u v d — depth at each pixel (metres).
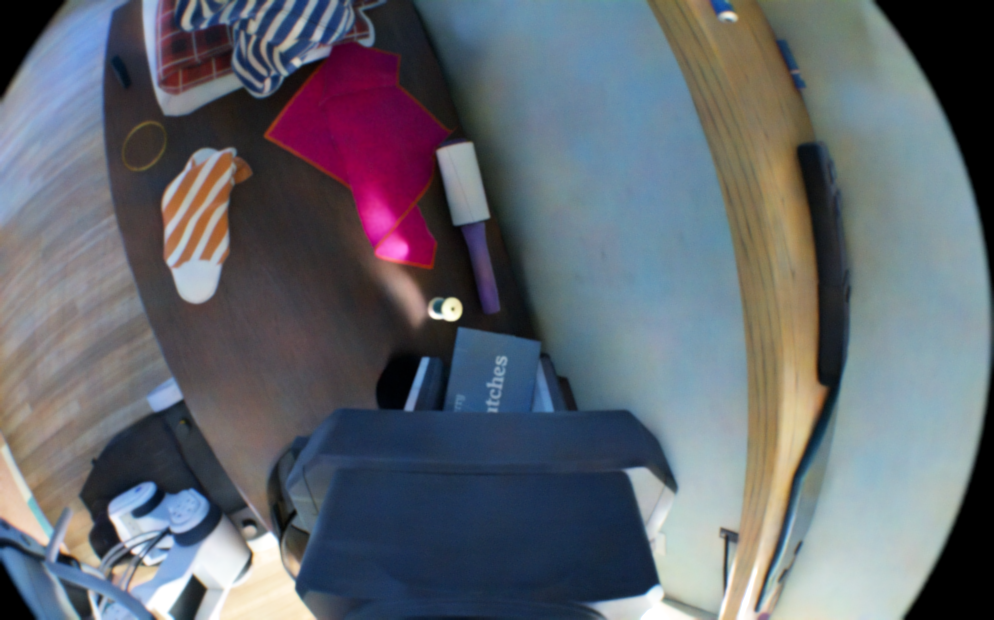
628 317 0.495
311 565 0.076
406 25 0.478
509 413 0.123
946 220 0.100
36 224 0.685
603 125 0.392
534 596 0.066
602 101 0.376
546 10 0.356
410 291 0.525
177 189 0.332
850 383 0.258
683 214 0.366
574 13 0.333
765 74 0.139
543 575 0.074
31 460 0.681
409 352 0.532
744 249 0.142
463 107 0.561
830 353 0.181
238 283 0.417
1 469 0.387
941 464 0.126
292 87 0.417
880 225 0.184
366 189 0.472
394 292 0.515
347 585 0.073
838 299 0.166
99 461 0.779
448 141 0.484
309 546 0.082
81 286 0.846
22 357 0.686
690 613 0.586
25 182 0.600
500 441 0.112
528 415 0.121
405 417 0.121
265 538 1.041
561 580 0.072
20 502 0.437
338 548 0.082
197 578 0.559
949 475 0.104
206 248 0.390
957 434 0.103
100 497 0.768
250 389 0.433
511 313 0.606
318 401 0.476
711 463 0.462
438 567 0.078
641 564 0.075
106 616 0.299
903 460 0.194
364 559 0.079
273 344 0.444
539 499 0.095
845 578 0.264
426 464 0.105
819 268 0.172
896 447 0.205
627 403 0.564
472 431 0.116
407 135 0.500
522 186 0.546
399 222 0.503
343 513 0.091
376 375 0.511
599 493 0.096
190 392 0.395
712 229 0.345
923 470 0.159
